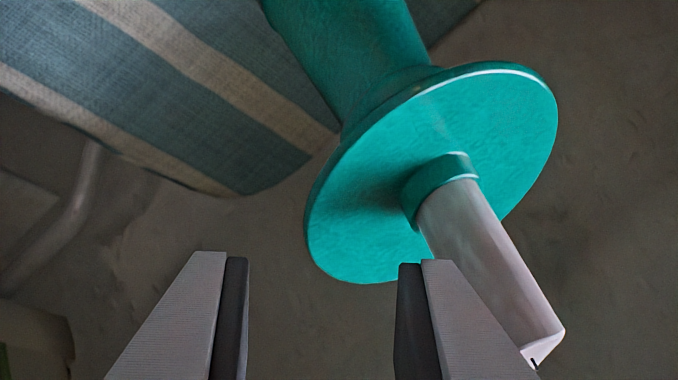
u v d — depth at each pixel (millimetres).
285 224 460
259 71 356
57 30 311
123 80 334
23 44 309
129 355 82
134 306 491
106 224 513
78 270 514
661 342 368
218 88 353
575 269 390
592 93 405
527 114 203
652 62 396
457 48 440
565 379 382
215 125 365
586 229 392
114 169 520
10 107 569
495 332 89
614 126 397
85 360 497
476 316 91
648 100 393
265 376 445
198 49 338
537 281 396
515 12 431
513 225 407
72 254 519
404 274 100
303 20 218
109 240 509
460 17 383
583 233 392
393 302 424
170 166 371
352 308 433
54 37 312
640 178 387
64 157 539
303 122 383
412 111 187
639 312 375
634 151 391
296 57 224
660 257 376
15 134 562
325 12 215
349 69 210
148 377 79
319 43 215
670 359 365
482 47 434
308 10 217
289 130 382
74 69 323
